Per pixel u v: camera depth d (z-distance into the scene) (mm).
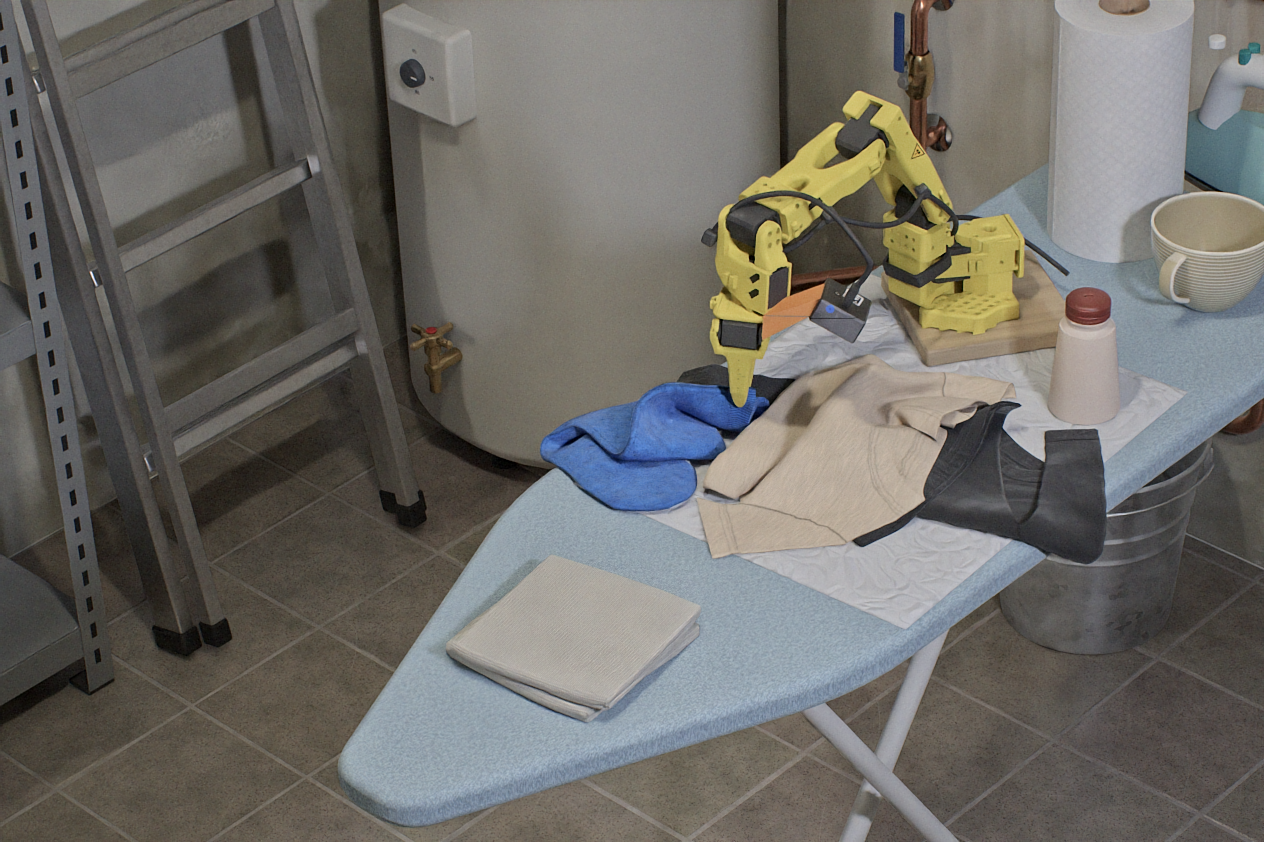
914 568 2672
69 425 3826
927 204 2851
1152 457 2799
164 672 4048
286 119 4098
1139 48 2939
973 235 2932
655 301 4149
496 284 4148
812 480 2741
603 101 3982
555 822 3789
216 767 3893
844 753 2899
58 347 3770
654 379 4210
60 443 3826
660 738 2519
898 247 2903
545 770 2489
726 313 2742
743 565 2685
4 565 4073
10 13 3545
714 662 2580
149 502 3976
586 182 4039
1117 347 2938
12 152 3616
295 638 4097
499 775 2478
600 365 4183
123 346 3897
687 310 4178
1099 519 2723
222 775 3880
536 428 4247
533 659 2556
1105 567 3922
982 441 2805
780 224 2731
